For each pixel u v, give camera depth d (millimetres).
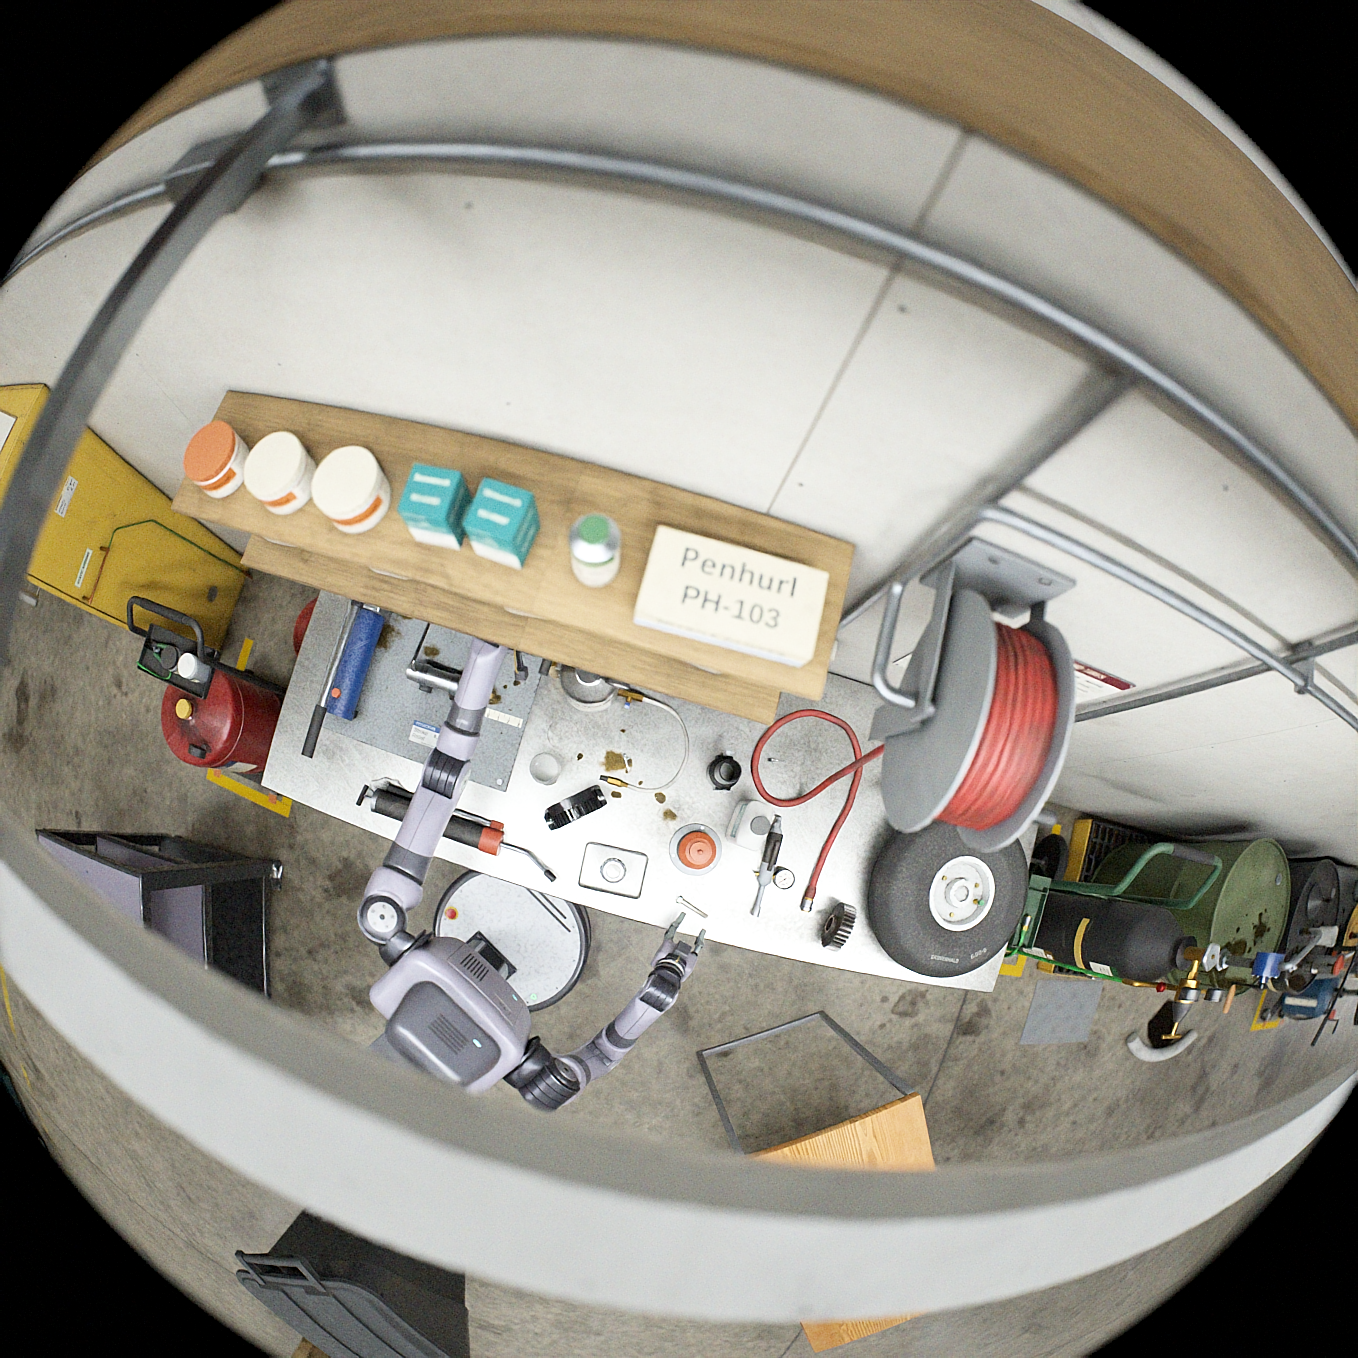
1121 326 457
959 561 991
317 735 1524
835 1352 2216
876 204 446
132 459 1576
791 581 989
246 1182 2151
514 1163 294
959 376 625
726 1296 283
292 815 2512
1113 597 935
